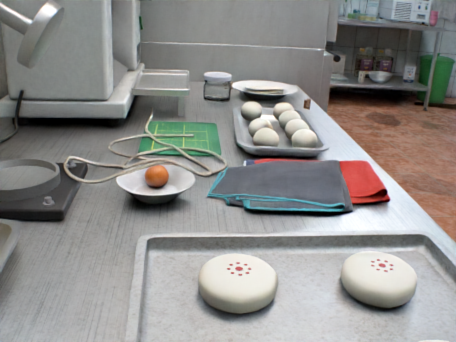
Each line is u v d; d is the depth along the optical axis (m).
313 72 1.356
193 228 0.533
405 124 4.130
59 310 0.389
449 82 5.289
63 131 0.833
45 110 0.833
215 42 1.301
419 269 0.467
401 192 0.654
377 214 0.587
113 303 0.403
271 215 0.571
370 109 4.566
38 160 0.627
